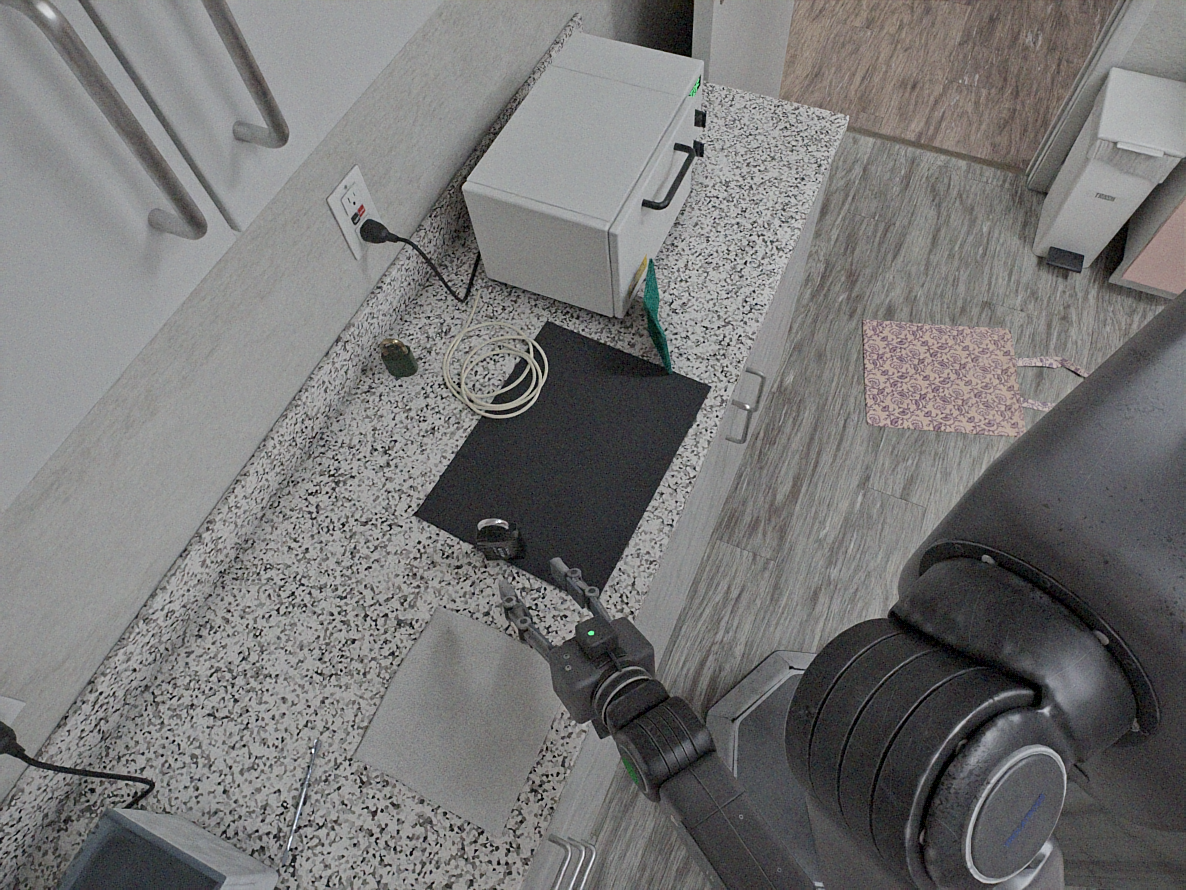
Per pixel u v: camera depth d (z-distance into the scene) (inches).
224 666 37.39
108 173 13.92
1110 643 12.91
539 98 44.33
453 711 35.78
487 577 38.90
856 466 79.78
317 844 33.44
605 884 62.90
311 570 39.55
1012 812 12.16
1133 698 13.11
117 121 12.32
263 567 39.76
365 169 40.23
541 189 40.81
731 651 71.40
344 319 42.96
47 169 12.88
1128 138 75.45
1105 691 12.81
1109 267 90.47
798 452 80.89
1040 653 12.87
